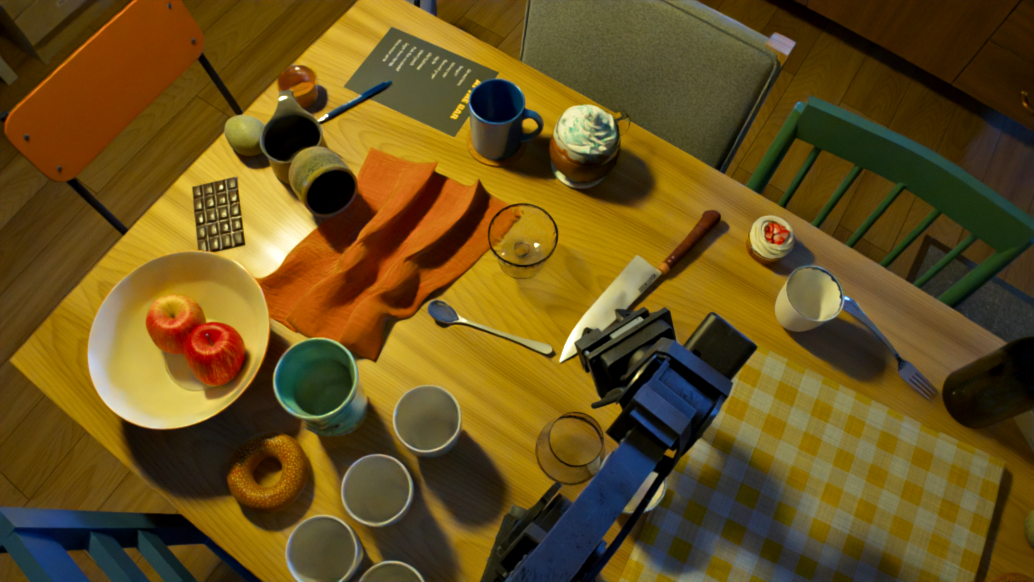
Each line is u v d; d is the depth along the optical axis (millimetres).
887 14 1812
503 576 784
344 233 1029
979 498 879
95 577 1524
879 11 1820
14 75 2053
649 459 564
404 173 1061
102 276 1000
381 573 811
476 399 940
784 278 1015
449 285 1003
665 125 1180
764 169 1121
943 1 1684
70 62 1081
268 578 848
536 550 485
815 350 973
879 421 920
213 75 1323
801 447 906
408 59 1158
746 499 882
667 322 767
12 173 1933
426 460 908
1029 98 1736
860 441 909
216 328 885
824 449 905
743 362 653
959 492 883
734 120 1087
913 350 975
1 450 1629
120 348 898
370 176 1068
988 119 2063
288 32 2138
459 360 961
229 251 1018
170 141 1978
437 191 1059
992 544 871
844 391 936
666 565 848
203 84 2058
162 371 928
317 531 834
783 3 2221
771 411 923
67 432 1651
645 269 1009
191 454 904
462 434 922
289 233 1031
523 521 706
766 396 930
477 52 1166
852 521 872
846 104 2067
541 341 973
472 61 1158
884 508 877
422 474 901
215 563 1546
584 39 1136
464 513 883
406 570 820
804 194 1941
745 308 996
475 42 1174
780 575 848
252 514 877
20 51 2110
